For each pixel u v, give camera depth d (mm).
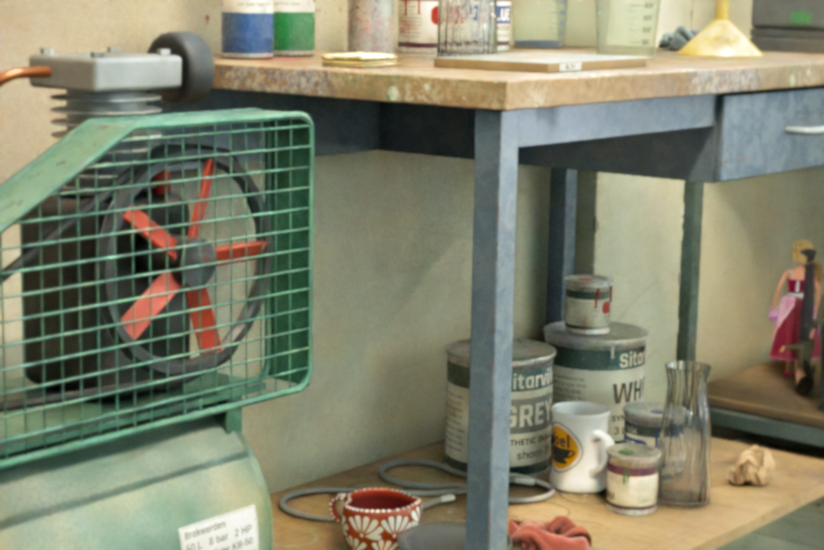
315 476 2569
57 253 1747
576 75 1885
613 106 1963
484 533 1875
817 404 3276
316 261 2509
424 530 2178
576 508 2413
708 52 2442
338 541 2254
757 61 2316
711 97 2138
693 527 2338
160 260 1706
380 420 2674
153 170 1654
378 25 2303
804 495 2502
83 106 1730
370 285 2613
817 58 2448
